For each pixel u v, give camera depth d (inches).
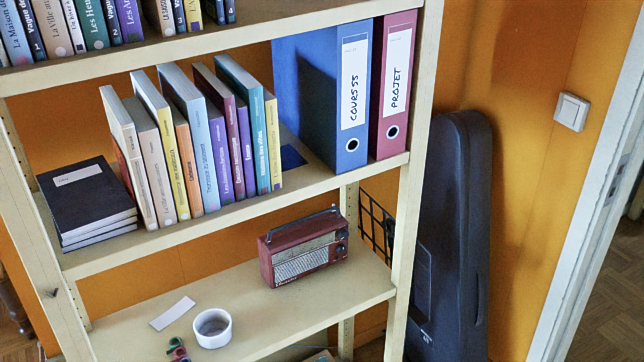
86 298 56.68
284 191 43.64
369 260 61.31
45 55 30.37
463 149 63.61
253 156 41.18
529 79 59.82
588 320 91.33
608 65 51.20
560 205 61.33
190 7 32.93
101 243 38.92
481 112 67.92
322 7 37.19
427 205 71.76
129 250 38.58
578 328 90.02
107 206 39.36
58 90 44.90
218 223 41.40
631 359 85.16
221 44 34.24
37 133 45.79
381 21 40.21
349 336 77.34
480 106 67.75
